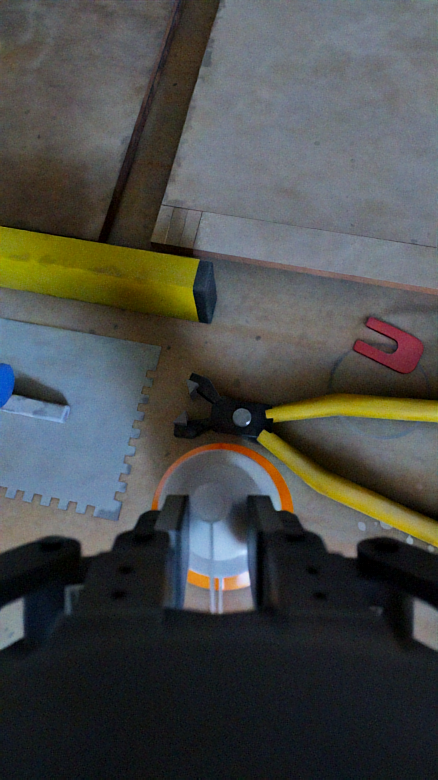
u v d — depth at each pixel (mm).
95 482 328
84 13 426
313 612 62
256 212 348
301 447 329
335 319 353
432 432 327
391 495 317
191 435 321
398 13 393
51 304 367
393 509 300
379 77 377
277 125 369
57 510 325
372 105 370
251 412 324
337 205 347
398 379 338
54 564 98
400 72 377
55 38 420
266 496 150
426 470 320
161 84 421
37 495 328
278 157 361
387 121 365
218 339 353
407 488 318
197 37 434
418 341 343
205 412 338
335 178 353
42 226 368
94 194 374
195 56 428
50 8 430
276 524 124
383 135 361
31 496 327
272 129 368
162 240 346
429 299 354
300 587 75
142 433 336
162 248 351
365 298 356
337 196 349
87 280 329
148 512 147
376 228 340
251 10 402
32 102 402
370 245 337
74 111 397
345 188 350
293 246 339
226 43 393
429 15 391
